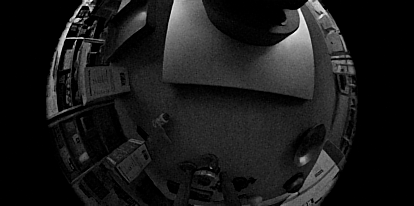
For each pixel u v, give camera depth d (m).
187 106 0.174
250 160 0.171
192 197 0.223
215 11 0.076
